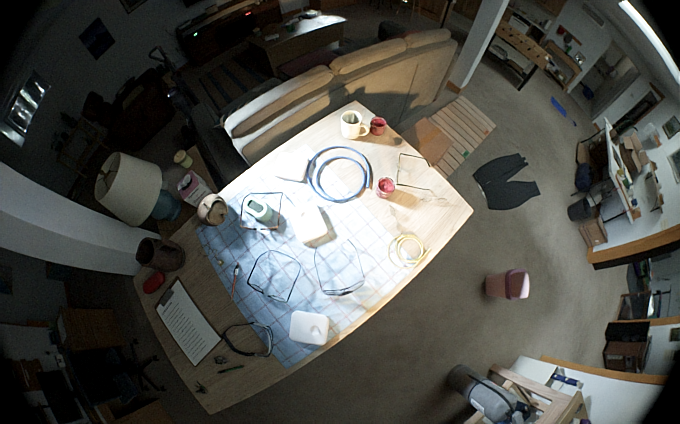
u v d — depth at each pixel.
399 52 0.953
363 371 1.158
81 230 0.352
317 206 0.706
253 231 0.704
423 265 0.661
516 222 1.456
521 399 0.719
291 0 2.416
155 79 1.619
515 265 1.342
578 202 1.296
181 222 0.873
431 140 1.325
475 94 1.940
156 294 0.621
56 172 1.195
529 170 1.622
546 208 1.490
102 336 0.838
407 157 0.788
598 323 0.983
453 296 1.301
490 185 1.559
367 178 0.760
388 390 1.100
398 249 0.675
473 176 1.583
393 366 1.162
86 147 1.591
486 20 1.010
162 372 1.059
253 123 0.780
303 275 0.657
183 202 0.906
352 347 1.217
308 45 1.819
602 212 1.311
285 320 0.611
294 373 1.153
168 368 1.083
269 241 0.693
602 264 1.086
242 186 0.759
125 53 1.285
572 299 1.169
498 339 1.162
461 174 1.596
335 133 0.825
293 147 0.807
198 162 0.977
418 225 0.704
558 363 0.791
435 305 1.289
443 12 2.411
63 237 0.259
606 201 1.292
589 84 2.402
